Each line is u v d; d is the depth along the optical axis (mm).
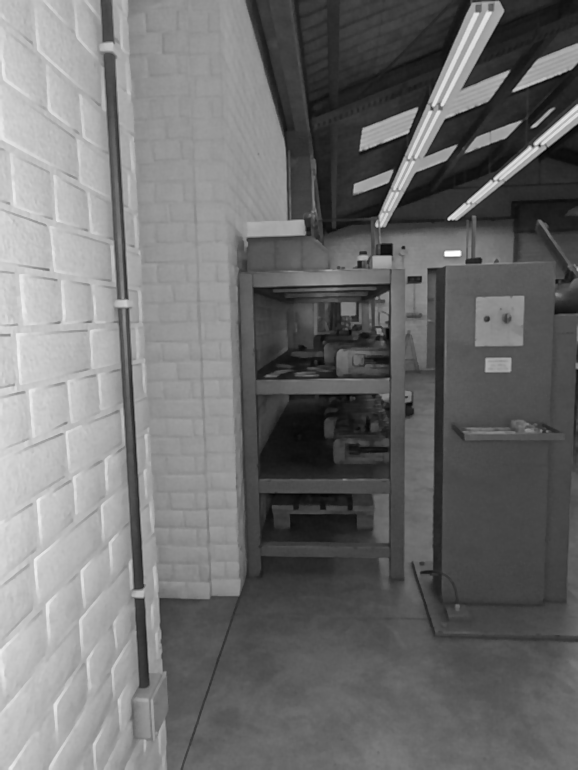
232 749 1504
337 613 2185
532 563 2149
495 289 2037
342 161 7342
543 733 1536
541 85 7044
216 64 2084
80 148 901
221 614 2197
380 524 3114
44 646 772
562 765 1425
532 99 7558
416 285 11717
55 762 799
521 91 7181
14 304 710
